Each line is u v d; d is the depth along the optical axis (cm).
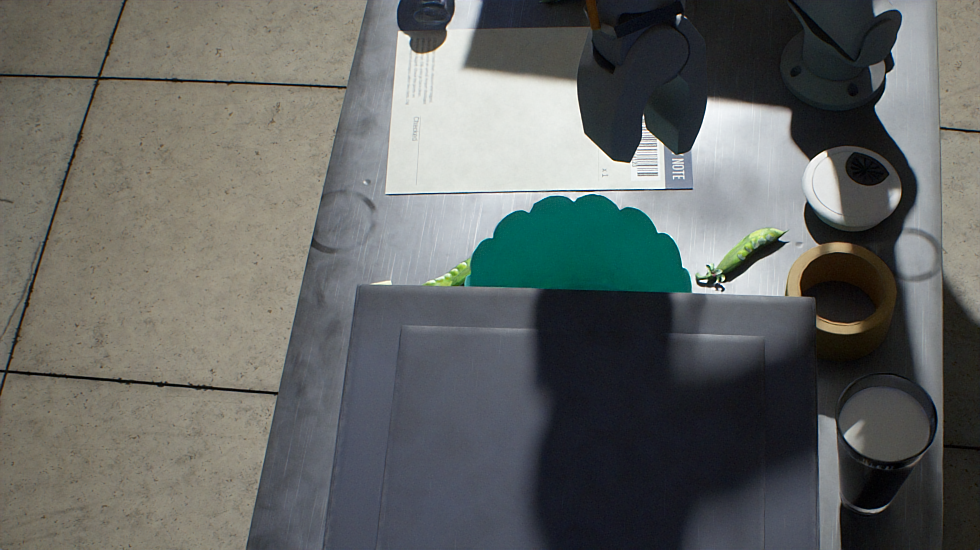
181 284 266.9
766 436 122.9
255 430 253.8
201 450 252.3
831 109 167.7
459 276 157.9
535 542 118.9
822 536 145.5
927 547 144.8
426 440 123.0
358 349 127.1
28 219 274.0
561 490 120.8
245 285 266.4
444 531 119.5
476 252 145.8
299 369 154.6
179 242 270.8
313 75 287.0
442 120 167.9
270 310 264.1
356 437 123.5
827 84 166.9
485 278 149.4
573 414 123.8
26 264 269.6
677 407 123.9
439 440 123.0
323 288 158.8
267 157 278.7
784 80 169.3
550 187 163.7
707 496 120.4
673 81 137.3
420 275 159.3
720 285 158.0
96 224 273.1
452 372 125.7
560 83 170.0
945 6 292.0
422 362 126.2
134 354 260.8
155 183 276.8
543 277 156.5
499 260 150.3
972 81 283.6
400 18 174.9
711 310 128.1
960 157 275.8
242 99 284.9
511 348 126.6
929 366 153.4
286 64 288.4
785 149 165.5
